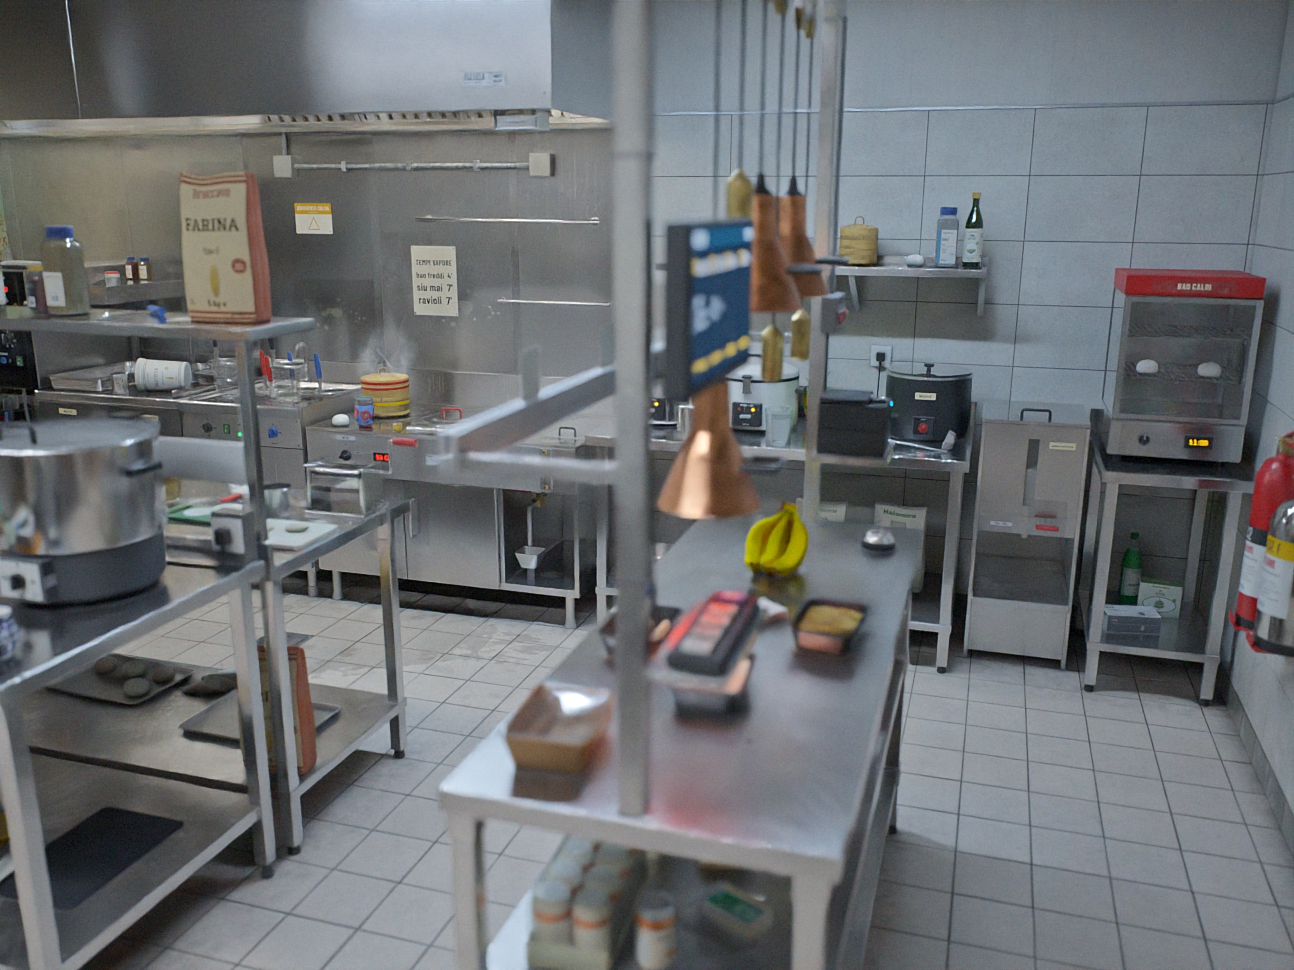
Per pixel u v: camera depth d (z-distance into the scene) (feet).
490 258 16.537
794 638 7.019
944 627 13.575
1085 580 14.772
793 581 8.290
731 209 6.173
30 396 16.925
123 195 18.224
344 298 17.451
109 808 9.291
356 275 17.288
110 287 16.464
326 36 12.744
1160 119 13.449
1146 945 8.742
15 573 7.646
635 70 4.270
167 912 9.099
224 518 8.739
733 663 4.969
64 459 7.503
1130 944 8.753
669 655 4.884
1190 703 12.973
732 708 6.108
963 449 13.485
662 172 15.445
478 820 5.432
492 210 16.343
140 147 17.913
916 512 14.510
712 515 5.838
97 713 11.167
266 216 17.519
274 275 17.735
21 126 17.927
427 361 17.277
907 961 8.547
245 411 8.786
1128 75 13.448
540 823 5.225
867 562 8.733
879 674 6.665
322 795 10.895
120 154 18.049
